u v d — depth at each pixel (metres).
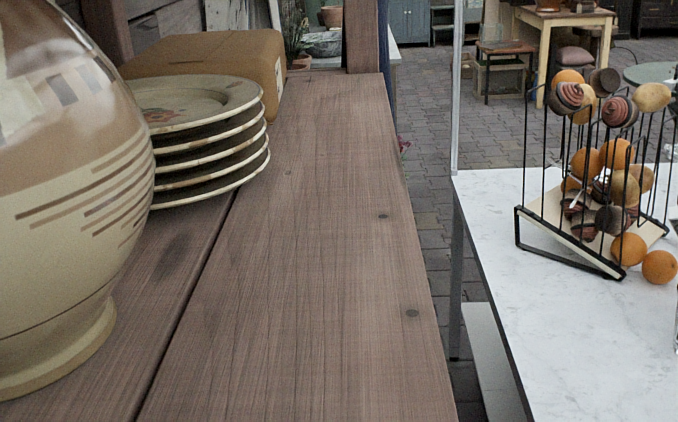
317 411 0.238
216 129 0.419
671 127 4.155
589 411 0.882
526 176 1.714
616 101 1.091
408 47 7.562
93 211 0.220
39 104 0.204
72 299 0.234
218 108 0.453
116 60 0.805
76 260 0.221
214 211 0.420
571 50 4.713
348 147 0.529
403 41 7.405
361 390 0.248
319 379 0.255
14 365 0.245
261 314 0.302
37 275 0.210
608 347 1.012
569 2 4.649
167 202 0.391
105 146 0.226
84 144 0.216
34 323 0.227
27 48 0.208
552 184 1.652
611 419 0.864
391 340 0.276
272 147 0.542
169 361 0.272
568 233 1.259
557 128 4.271
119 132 0.235
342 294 0.314
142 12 1.012
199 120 0.382
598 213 1.202
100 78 0.235
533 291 1.181
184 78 0.512
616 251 1.175
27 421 0.240
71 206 0.212
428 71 6.211
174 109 0.458
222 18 1.387
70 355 0.266
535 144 3.991
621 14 7.083
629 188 1.201
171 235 0.389
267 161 0.456
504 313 1.120
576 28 5.011
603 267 1.195
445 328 2.221
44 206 0.203
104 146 0.225
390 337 0.278
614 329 1.056
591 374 0.955
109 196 0.227
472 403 1.868
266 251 0.362
